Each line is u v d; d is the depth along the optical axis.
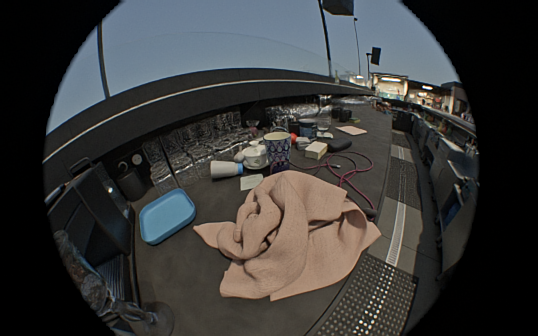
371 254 0.839
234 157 0.552
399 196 1.251
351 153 0.524
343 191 0.261
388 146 0.539
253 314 0.141
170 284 0.179
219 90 0.517
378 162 0.434
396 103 3.362
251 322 0.130
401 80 5.338
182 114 0.454
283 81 0.728
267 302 0.157
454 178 0.548
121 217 0.252
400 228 0.982
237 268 0.206
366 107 1.912
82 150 0.225
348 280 0.159
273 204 0.222
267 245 0.208
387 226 1.000
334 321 0.506
